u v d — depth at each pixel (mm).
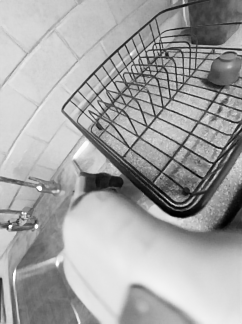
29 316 245
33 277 334
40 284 330
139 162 243
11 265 320
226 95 203
